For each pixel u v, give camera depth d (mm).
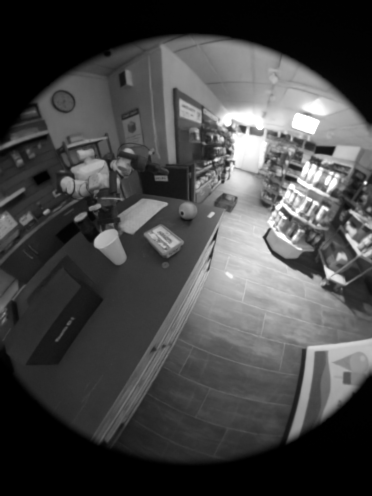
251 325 981
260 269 1424
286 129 2724
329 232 2063
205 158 2334
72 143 705
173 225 546
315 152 2755
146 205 655
